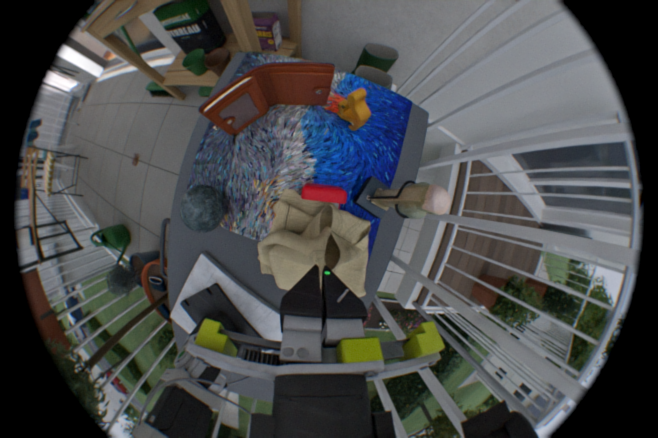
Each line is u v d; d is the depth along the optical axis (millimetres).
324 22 431
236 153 264
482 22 171
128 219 676
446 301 184
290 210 251
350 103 218
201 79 495
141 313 320
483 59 159
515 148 126
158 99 633
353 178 286
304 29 485
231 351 82
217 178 263
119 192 644
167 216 727
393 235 309
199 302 254
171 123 676
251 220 277
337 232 251
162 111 653
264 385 314
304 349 78
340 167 287
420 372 157
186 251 266
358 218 276
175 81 471
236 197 271
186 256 267
